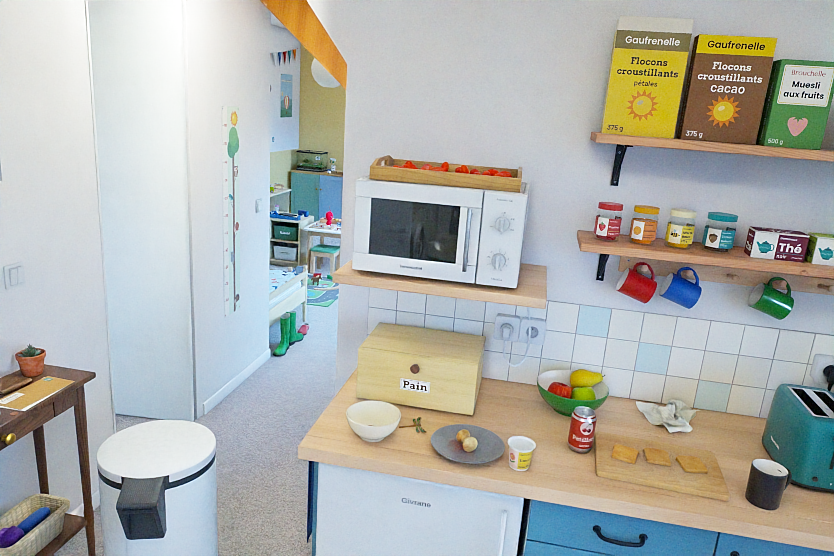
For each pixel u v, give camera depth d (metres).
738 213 1.861
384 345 1.902
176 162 3.068
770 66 1.621
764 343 1.932
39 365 2.149
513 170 1.865
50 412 2.054
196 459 1.909
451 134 1.962
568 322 2.033
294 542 2.597
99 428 2.692
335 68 3.660
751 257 1.729
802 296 1.885
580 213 1.947
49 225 2.276
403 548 1.687
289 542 2.594
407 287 1.682
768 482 1.488
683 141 1.637
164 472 1.834
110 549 1.910
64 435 2.484
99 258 2.563
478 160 1.966
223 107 3.376
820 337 1.896
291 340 4.637
